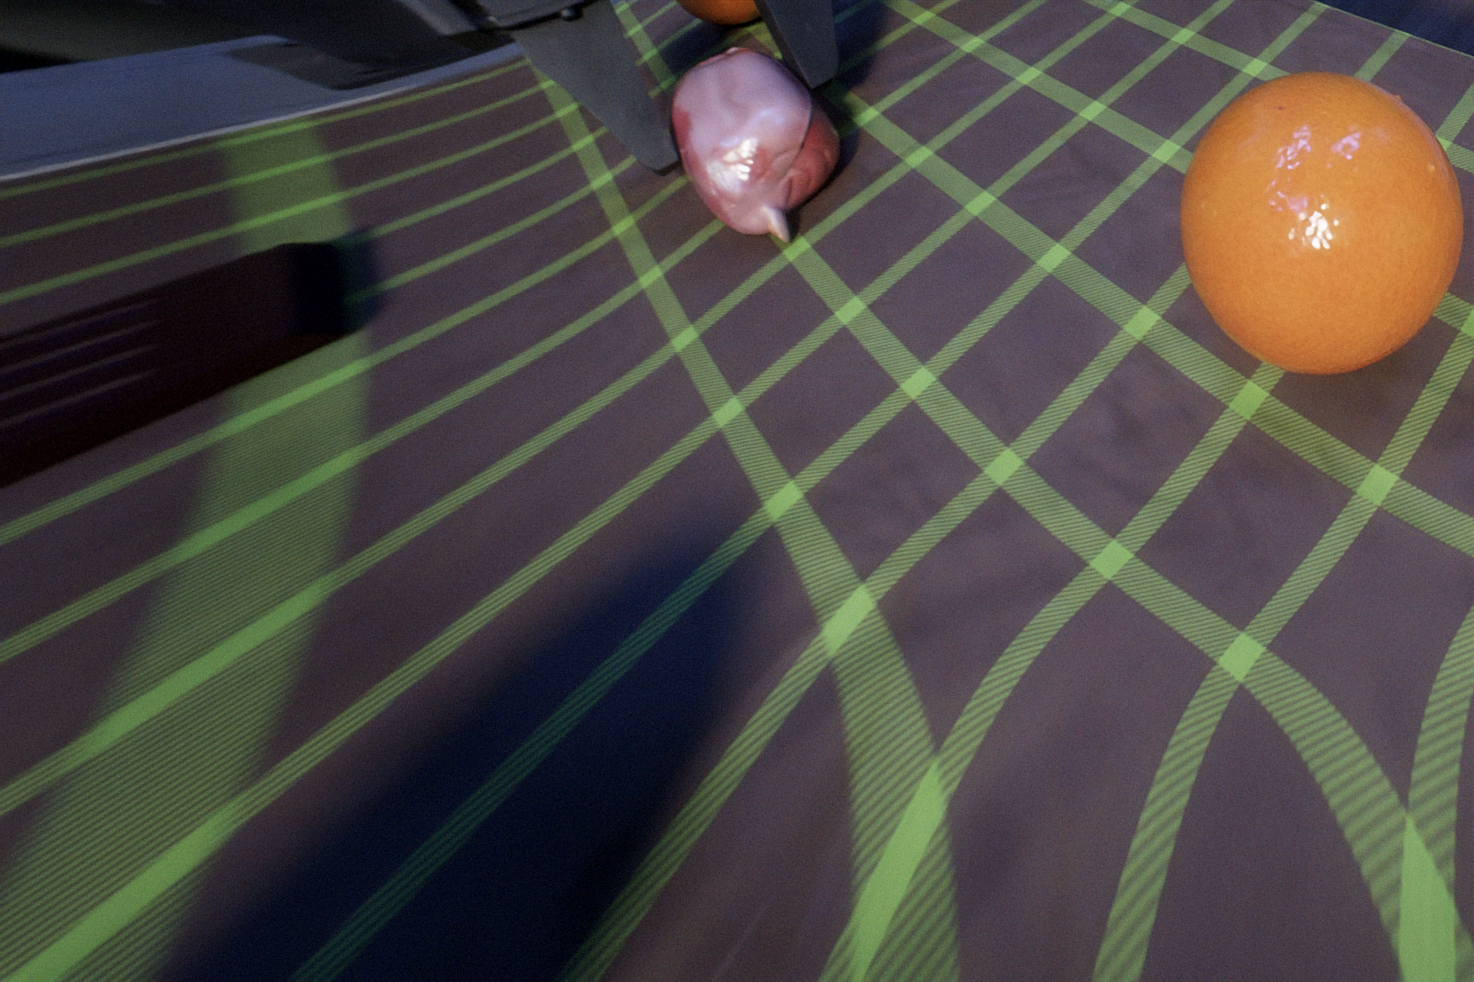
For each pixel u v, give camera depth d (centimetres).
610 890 15.7
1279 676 15.2
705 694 16.7
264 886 17.6
